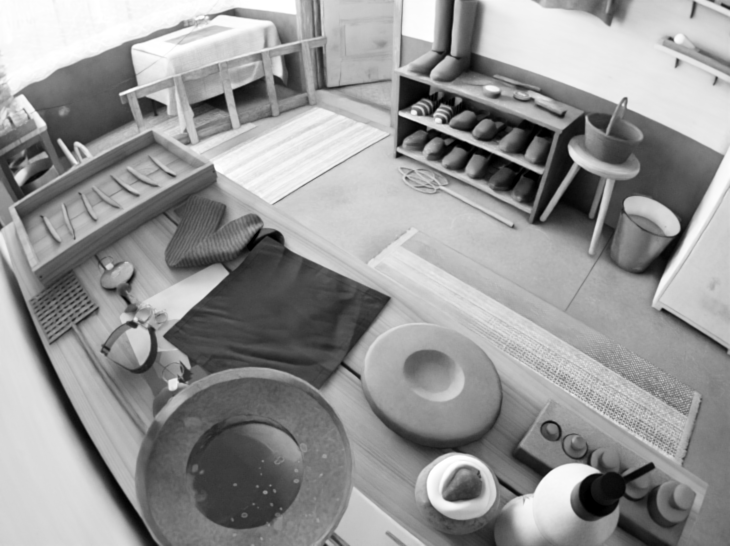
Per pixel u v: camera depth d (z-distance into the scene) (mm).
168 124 2626
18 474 211
